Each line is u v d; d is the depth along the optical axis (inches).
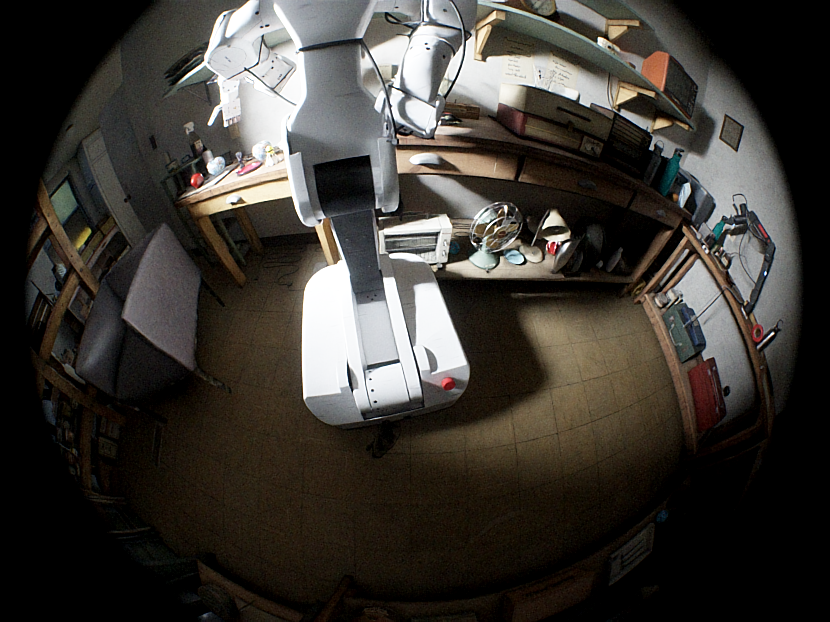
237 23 4.15
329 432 31.94
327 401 23.06
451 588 13.74
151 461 16.85
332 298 30.82
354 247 23.74
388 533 21.48
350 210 18.18
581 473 24.86
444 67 10.55
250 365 38.13
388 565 17.31
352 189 16.35
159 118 19.54
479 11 13.90
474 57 25.07
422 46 9.15
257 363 38.59
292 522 20.54
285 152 12.95
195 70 11.98
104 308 14.39
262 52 9.30
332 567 15.83
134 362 16.70
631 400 31.65
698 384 21.56
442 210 54.18
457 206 53.17
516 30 18.13
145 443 18.97
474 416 34.16
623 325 44.01
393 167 15.75
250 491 22.46
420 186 48.96
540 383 37.10
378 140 14.28
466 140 21.76
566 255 38.43
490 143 21.81
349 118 12.85
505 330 44.52
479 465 28.81
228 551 11.63
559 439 29.93
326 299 30.70
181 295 27.73
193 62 10.96
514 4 11.54
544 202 50.45
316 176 15.35
